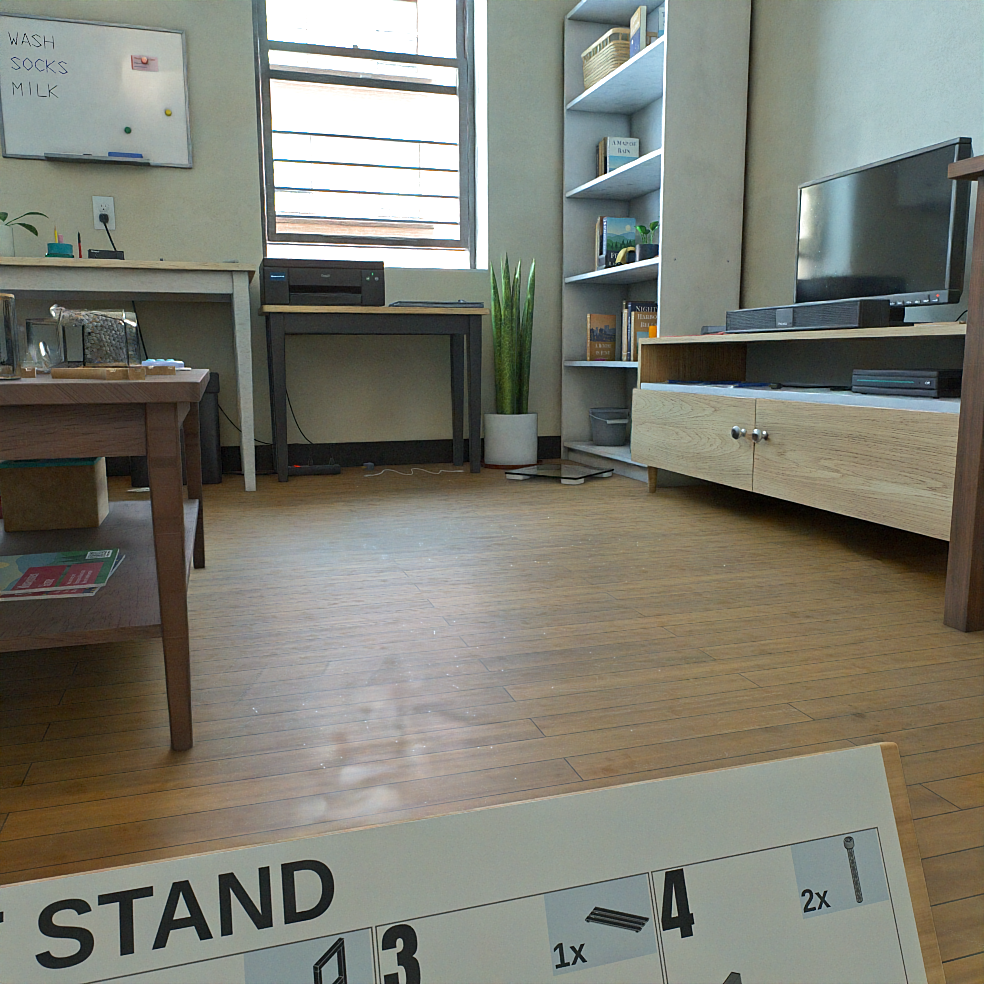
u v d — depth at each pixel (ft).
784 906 1.083
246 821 2.792
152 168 10.503
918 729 3.462
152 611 3.382
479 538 7.110
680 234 9.464
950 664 4.187
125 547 4.520
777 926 1.075
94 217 10.379
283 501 8.953
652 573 5.952
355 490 9.672
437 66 11.930
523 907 0.996
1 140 9.965
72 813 2.845
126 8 10.175
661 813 1.067
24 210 10.166
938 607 5.131
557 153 11.970
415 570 6.055
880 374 6.190
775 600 5.288
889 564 6.186
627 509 8.427
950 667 4.147
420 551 6.643
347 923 0.941
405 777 3.081
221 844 2.661
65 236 10.332
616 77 10.398
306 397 11.443
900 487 5.723
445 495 9.306
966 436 4.585
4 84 9.907
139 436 3.127
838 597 5.349
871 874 1.126
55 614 3.347
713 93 9.338
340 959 0.931
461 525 7.657
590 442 12.319
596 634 4.654
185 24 10.382
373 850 0.966
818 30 8.416
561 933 1.001
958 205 6.142
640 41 10.052
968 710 3.646
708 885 1.063
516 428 11.379
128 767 3.162
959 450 4.634
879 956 1.103
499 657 4.303
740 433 7.336
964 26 6.803
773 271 9.283
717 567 6.114
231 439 11.237
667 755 3.244
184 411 5.003
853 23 7.959
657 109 11.320
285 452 10.299
